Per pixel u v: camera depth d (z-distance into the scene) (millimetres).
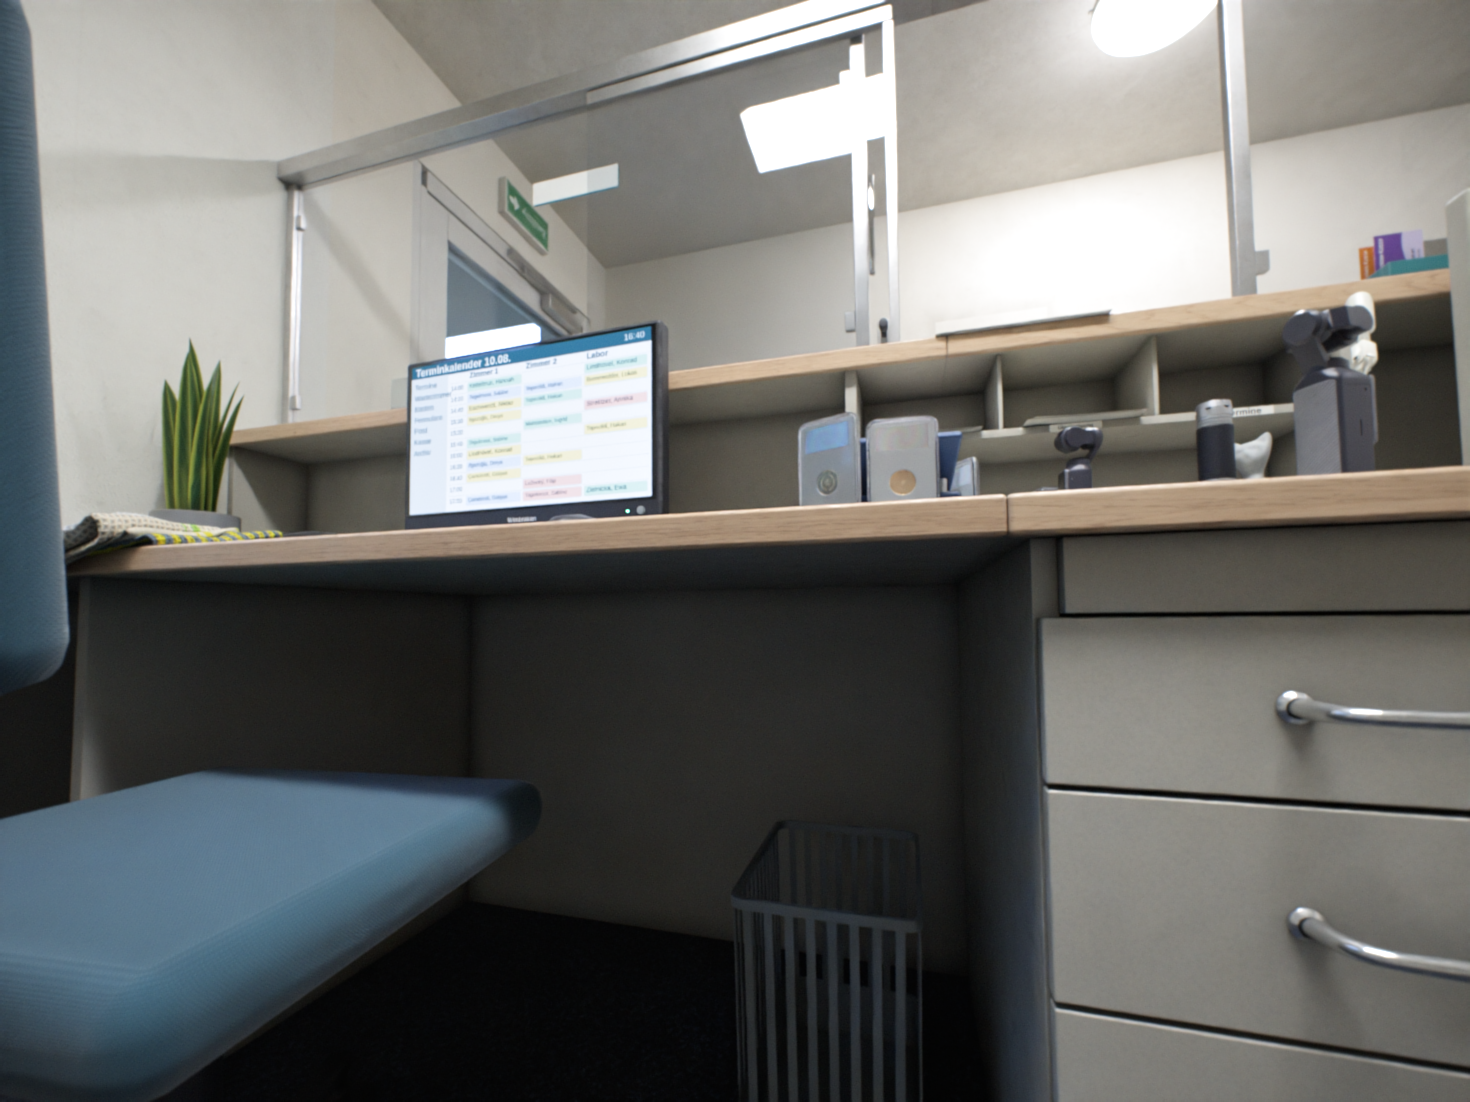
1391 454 972
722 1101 833
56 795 1140
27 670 274
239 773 724
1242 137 995
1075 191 2691
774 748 1238
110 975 315
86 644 778
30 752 1108
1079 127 2409
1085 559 437
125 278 1279
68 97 1197
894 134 1140
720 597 1286
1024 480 1126
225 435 1314
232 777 706
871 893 966
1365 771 384
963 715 1079
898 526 455
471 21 1964
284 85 1621
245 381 1507
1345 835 386
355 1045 948
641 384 1038
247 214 1521
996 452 1062
